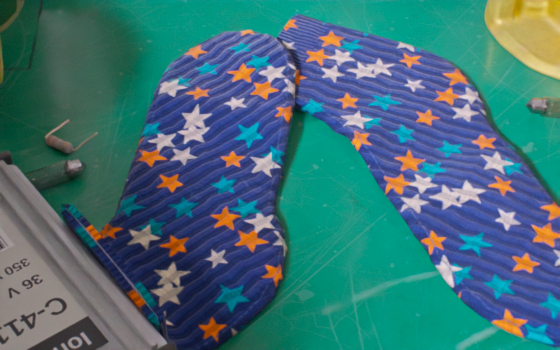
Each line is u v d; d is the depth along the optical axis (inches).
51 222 14.33
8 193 14.71
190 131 17.46
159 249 15.64
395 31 19.83
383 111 17.85
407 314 15.09
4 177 15.10
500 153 17.09
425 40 19.64
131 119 17.99
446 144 17.33
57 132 17.74
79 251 13.97
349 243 16.04
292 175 17.07
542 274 15.36
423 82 18.48
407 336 14.81
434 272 15.65
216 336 14.57
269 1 20.47
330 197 16.73
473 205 16.21
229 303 14.92
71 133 17.73
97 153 17.39
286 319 15.00
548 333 14.62
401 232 16.21
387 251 15.93
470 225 15.99
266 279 15.25
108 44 19.46
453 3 20.49
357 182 16.97
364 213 16.49
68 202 16.59
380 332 14.86
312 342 14.72
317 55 18.96
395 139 17.38
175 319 14.71
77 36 19.62
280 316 15.04
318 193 16.79
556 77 18.82
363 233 16.19
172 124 17.57
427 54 19.03
